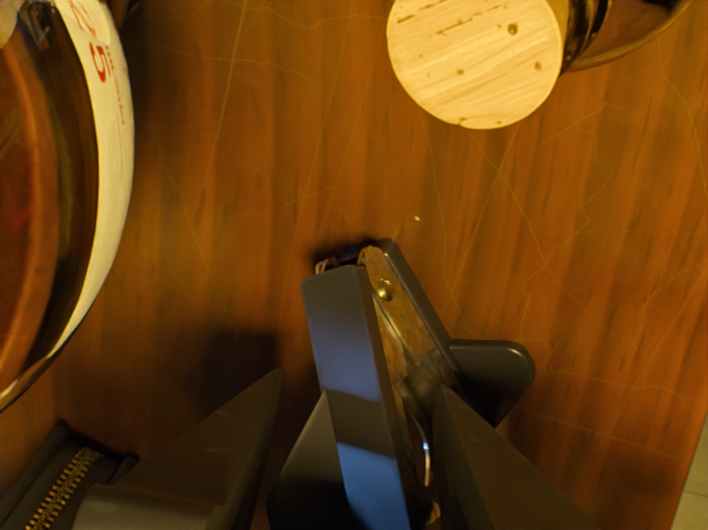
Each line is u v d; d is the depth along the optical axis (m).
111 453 0.312
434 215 0.233
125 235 0.262
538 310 0.240
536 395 0.254
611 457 0.258
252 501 0.221
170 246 0.260
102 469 0.298
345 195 0.237
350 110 0.225
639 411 0.248
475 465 0.208
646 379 0.242
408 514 0.219
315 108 0.227
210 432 0.208
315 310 0.229
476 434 0.219
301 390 0.275
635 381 0.243
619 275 0.229
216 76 0.229
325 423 0.227
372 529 0.222
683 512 1.369
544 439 0.261
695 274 0.223
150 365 0.286
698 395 0.241
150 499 0.173
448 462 0.225
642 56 0.200
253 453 0.211
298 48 0.220
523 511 0.194
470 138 0.220
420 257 0.241
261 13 0.218
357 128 0.227
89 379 0.296
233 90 0.230
